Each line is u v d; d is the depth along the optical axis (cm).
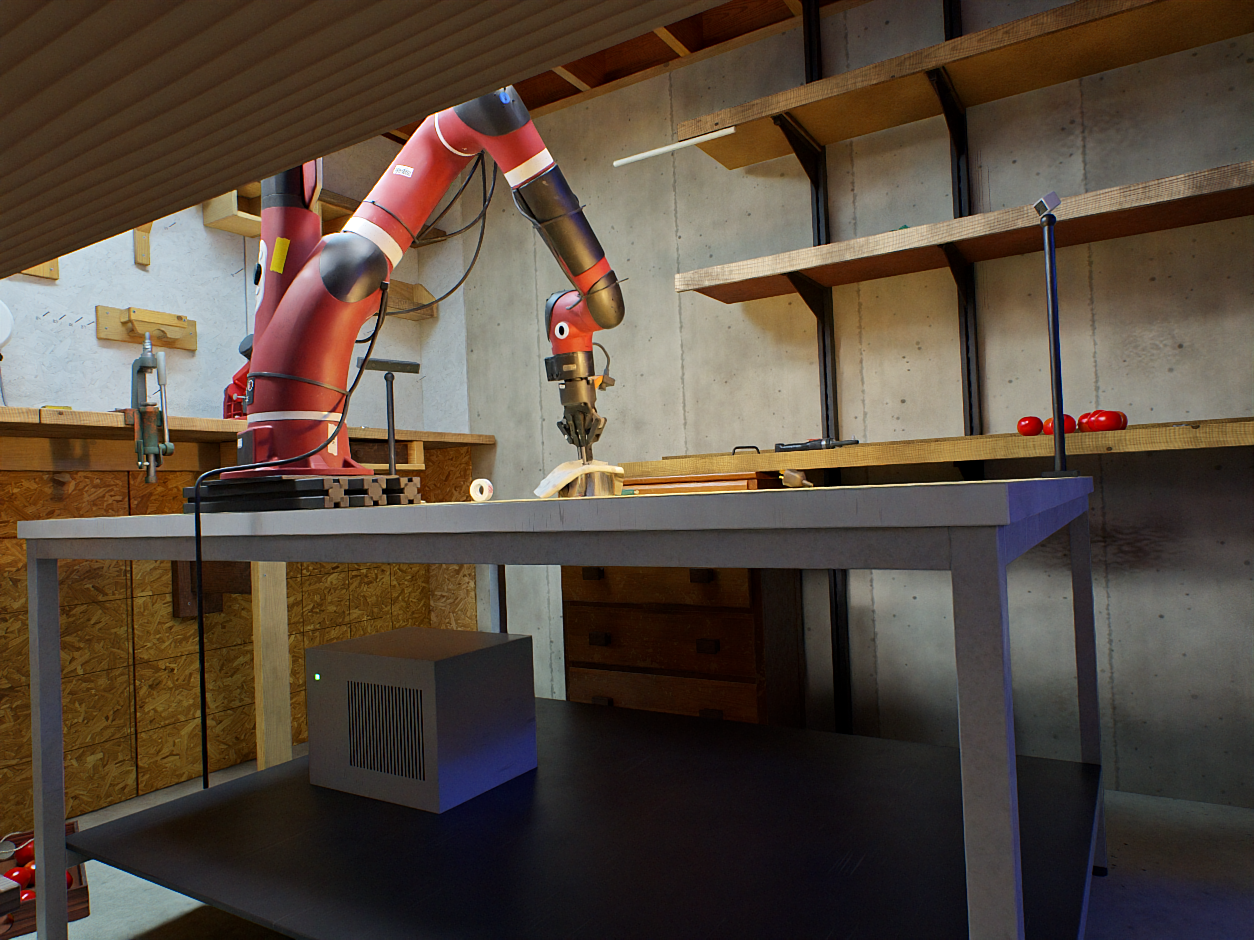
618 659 250.4
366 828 150.3
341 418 117.2
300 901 123.5
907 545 67.2
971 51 193.4
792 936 108.2
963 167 227.5
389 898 123.3
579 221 147.2
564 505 84.2
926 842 134.8
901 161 240.5
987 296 228.5
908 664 240.2
